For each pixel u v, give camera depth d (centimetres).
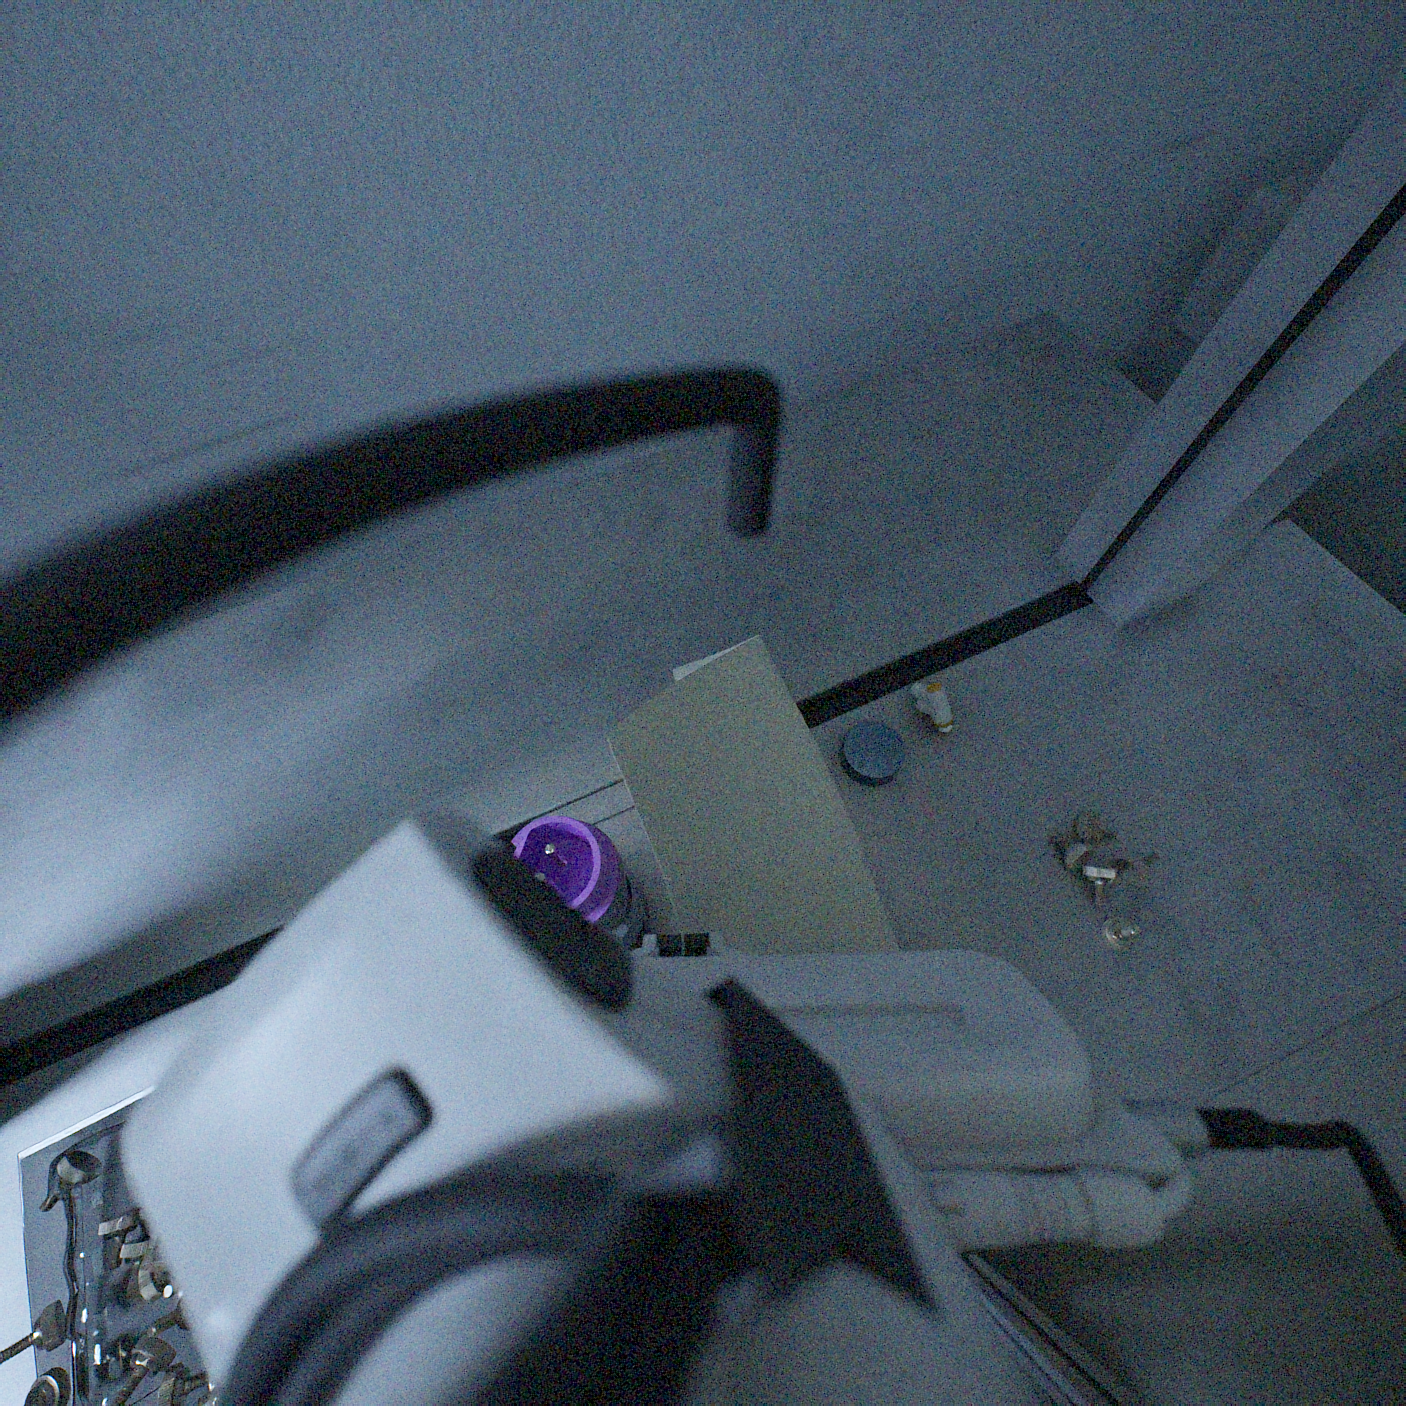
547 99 44.0
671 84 46.1
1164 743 49.3
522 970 9.0
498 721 53.2
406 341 52.8
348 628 58.0
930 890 45.6
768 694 40.0
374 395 55.2
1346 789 47.1
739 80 47.6
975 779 48.9
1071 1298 96.1
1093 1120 14.9
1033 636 54.0
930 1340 6.6
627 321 59.1
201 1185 9.2
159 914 47.8
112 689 56.6
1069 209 69.1
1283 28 62.7
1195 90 64.0
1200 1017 41.3
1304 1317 94.3
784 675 53.6
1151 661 52.4
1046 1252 98.4
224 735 54.0
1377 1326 93.6
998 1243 12.5
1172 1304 95.4
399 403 56.7
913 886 45.8
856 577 57.5
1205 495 43.0
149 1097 9.9
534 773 51.0
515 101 43.4
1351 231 32.1
